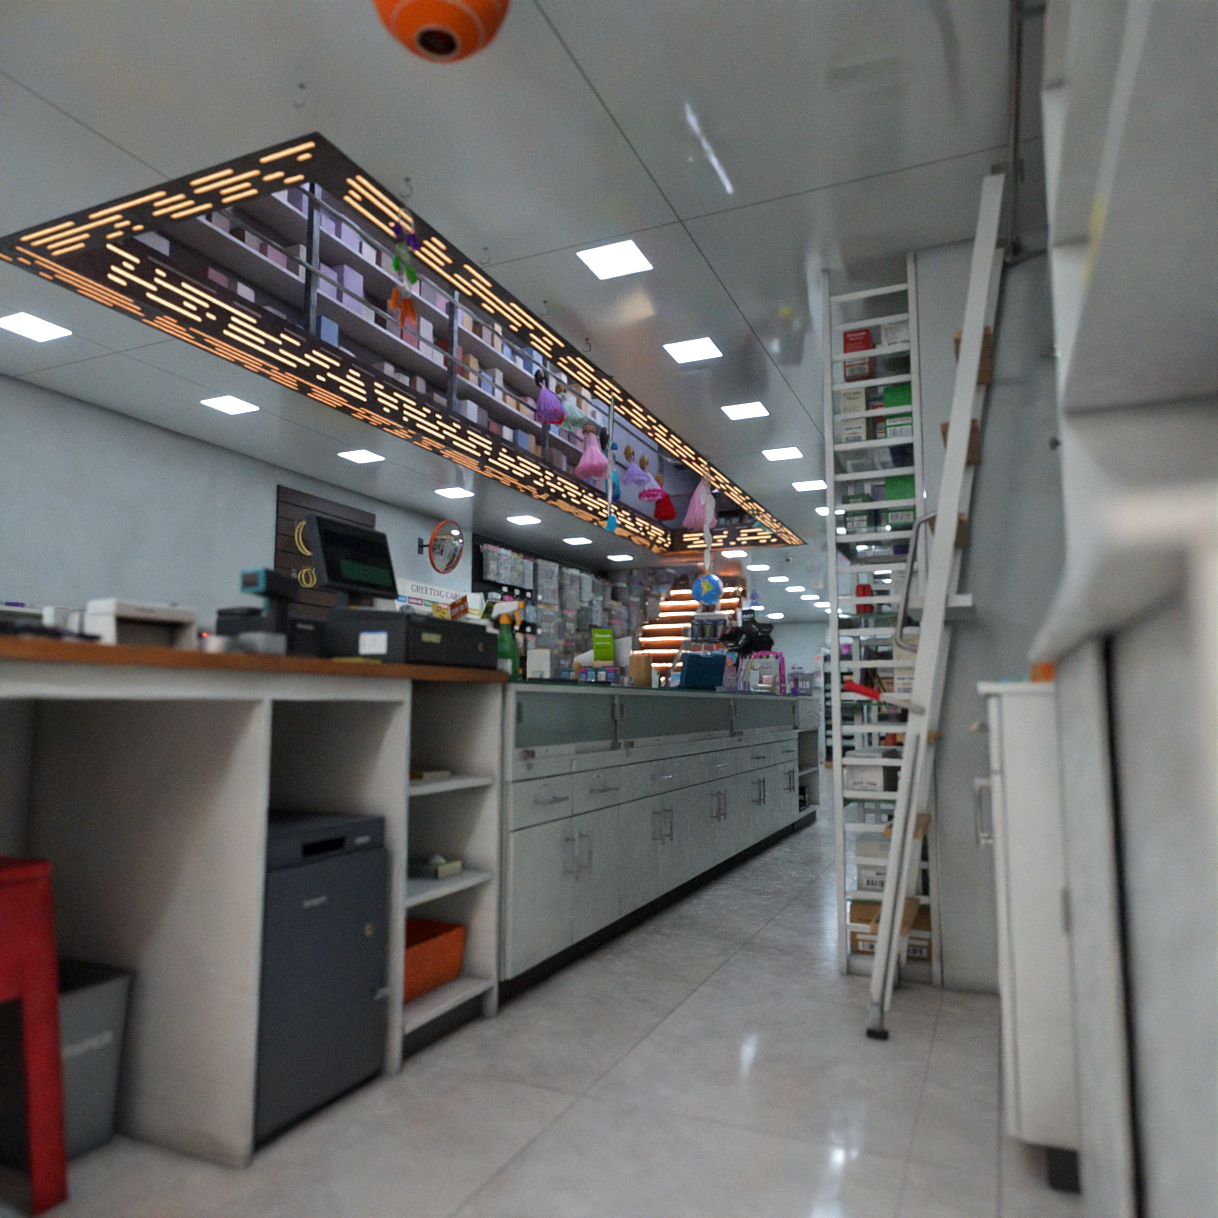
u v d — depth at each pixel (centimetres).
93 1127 159.9
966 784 256.4
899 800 220.1
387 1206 142.2
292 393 407.1
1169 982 67.1
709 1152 159.6
